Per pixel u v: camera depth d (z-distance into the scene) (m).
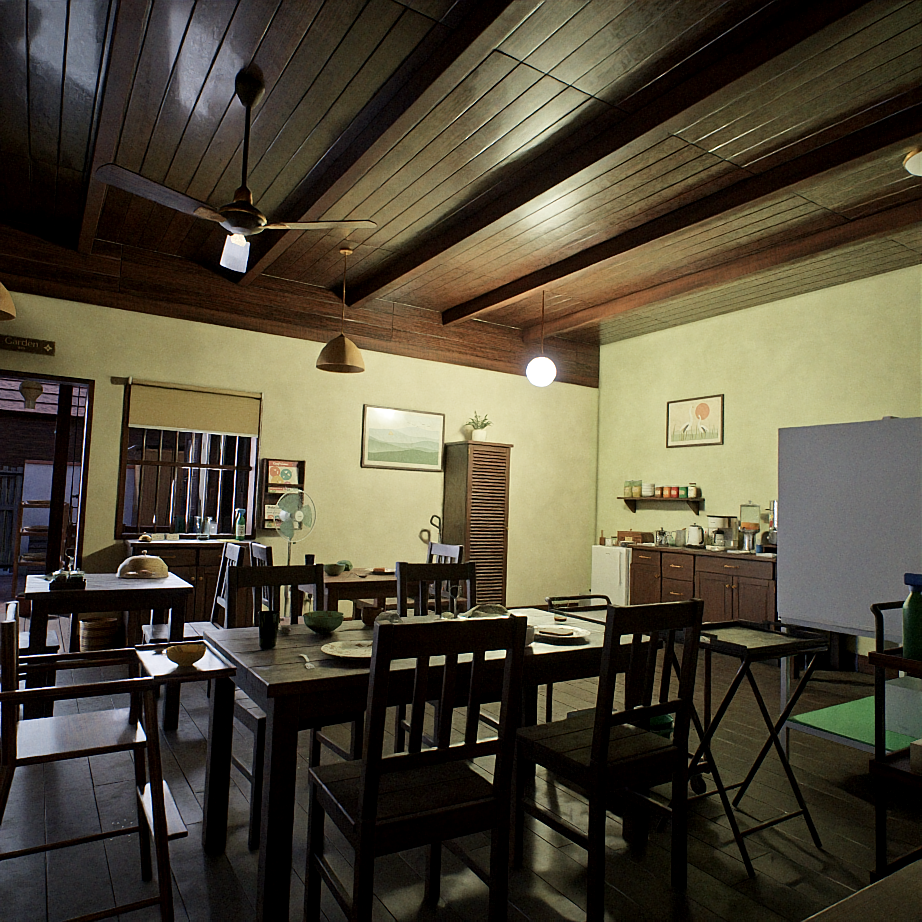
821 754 3.468
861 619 3.040
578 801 2.812
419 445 6.723
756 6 2.616
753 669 5.322
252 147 3.801
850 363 5.585
